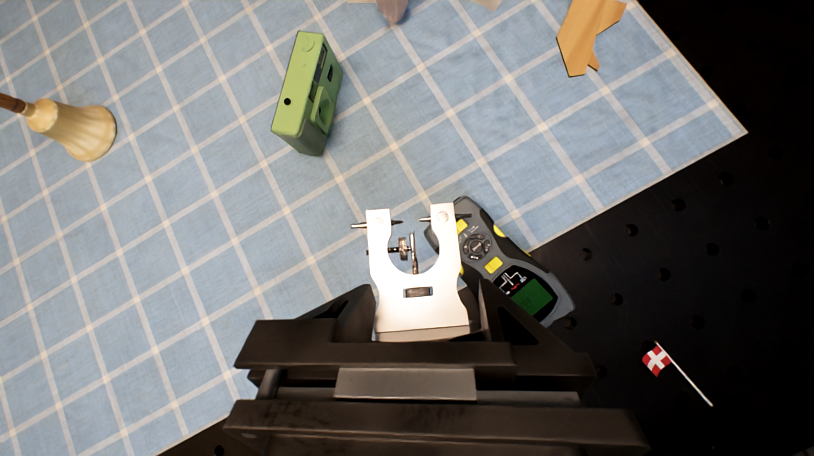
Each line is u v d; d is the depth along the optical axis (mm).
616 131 302
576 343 286
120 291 366
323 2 371
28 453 358
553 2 327
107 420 348
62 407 359
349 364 84
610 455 67
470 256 271
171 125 383
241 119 369
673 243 284
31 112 335
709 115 291
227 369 334
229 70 380
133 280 365
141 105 394
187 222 363
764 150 281
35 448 358
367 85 349
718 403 264
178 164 375
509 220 307
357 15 362
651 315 279
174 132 381
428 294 159
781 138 281
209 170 367
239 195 357
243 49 380
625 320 282
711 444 261
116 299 365
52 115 344
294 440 75
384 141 338
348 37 360
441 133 329
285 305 332
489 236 272
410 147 332
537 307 259
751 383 262
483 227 273
